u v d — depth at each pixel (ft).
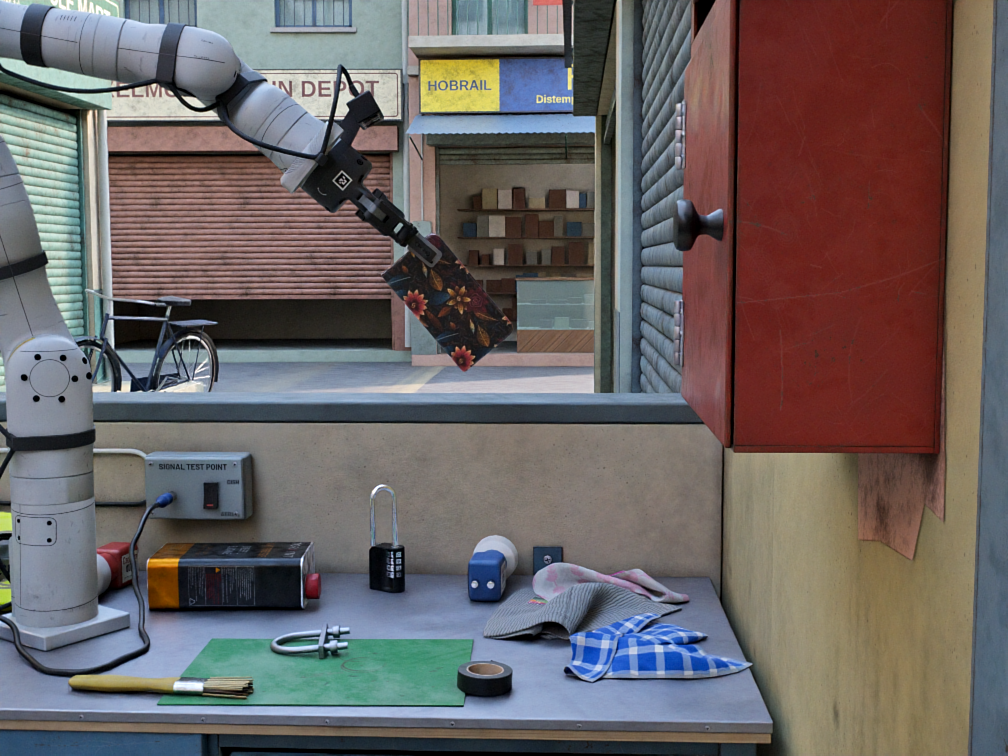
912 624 2.446
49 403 4.494
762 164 2.225
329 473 5.577
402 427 5.539
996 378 1.379
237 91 4.557
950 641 2.200
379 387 39.913
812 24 2.197
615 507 5.521
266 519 5.614
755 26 2.203
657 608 4.958
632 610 4.931
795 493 3.730
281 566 4.960
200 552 5.086
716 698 3.965
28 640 4.512
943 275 2.227
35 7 4.450
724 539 5.455
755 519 4.539
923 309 2.235
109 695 4.008
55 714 3.881
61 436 4.508
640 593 5.072
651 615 4.788
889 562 2.625
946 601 2.225
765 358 2.259
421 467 5.552
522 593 5.191
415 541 5.586
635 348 17.130
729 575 5.280
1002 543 1.359
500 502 5.548
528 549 5.561
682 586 5.348
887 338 2.243
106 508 5.650
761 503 4.397
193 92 4.510
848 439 2.265
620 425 5.485
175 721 3.861
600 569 5.552
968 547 2.102
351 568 5.614
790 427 2.268
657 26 14.009
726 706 3.893
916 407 2.252
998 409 1.372
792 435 2.270
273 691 4.025
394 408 5.529
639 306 17.071
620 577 5.133
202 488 5.458
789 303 2.247
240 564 4.960
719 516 5.500
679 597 5.063
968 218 2.105
